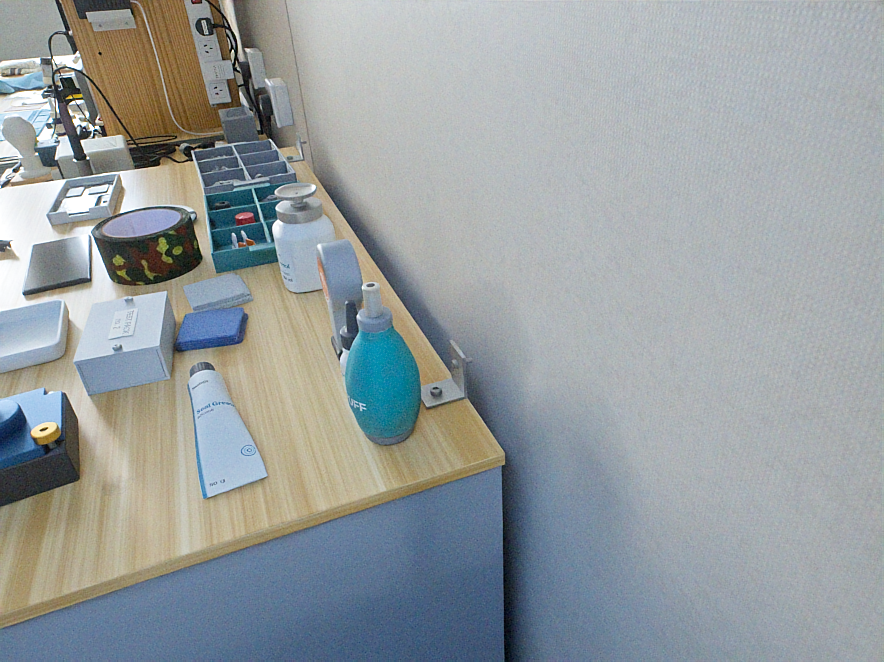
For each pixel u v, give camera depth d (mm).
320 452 477
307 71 1046
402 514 464
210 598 436
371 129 739
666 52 259
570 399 414
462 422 497
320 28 872
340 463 466
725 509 292
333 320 557
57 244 825
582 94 321
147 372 559
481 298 526
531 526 541
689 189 264
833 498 233
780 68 212
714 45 235
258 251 736
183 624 438
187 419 519
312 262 674
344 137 893
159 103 1700
